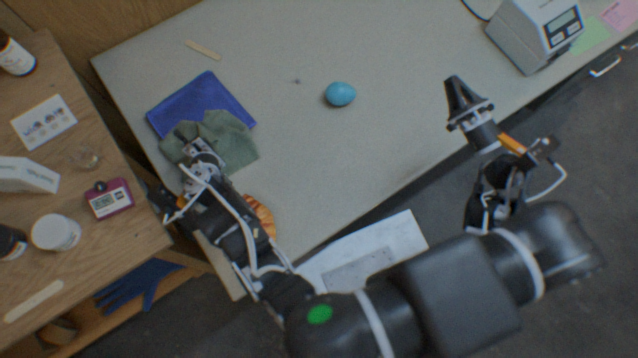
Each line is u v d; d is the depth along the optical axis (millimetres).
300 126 1028
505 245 493
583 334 1608
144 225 810
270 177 988
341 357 437
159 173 989
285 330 479
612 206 1759
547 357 1582
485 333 435
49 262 788
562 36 977
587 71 1585
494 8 1137
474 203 729
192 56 1085
